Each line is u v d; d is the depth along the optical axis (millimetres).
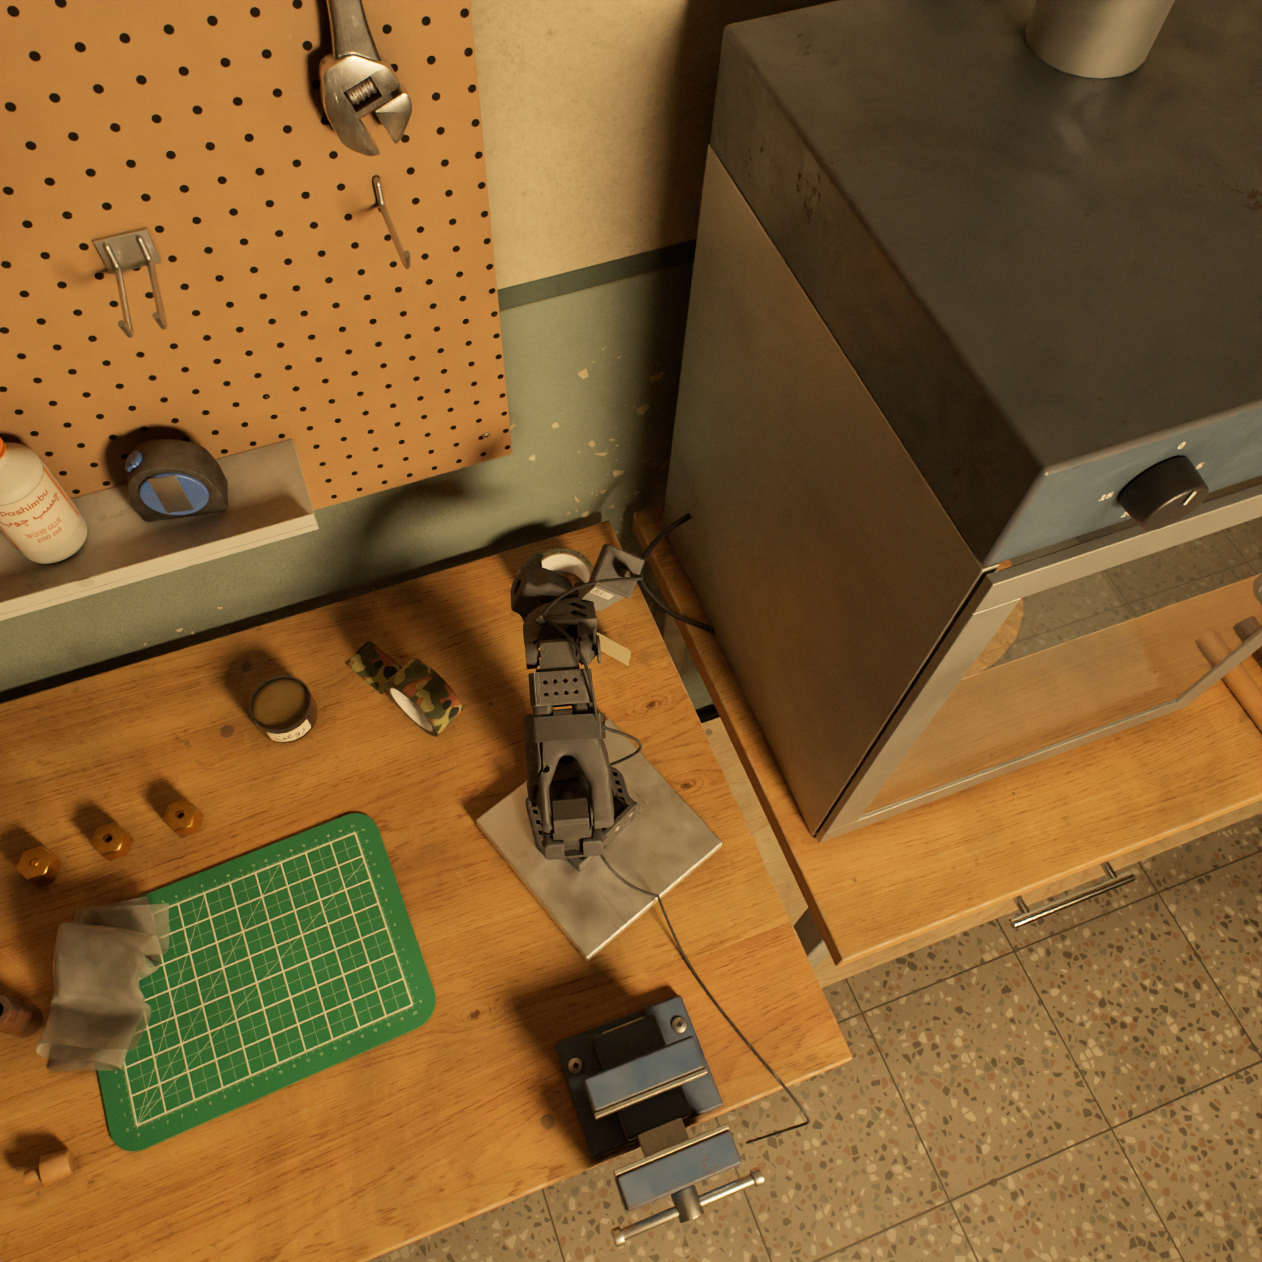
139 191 678
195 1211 874
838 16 697
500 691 1107
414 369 899
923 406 600
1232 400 538
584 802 844
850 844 1029
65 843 1025
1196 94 659
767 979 967
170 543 863
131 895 1001
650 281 941
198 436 876
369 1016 947
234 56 627
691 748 1077
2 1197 878
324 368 862
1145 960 1807
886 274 595
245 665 1120
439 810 1044
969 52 679
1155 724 1094
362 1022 944
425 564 1196
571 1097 918
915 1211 1621
